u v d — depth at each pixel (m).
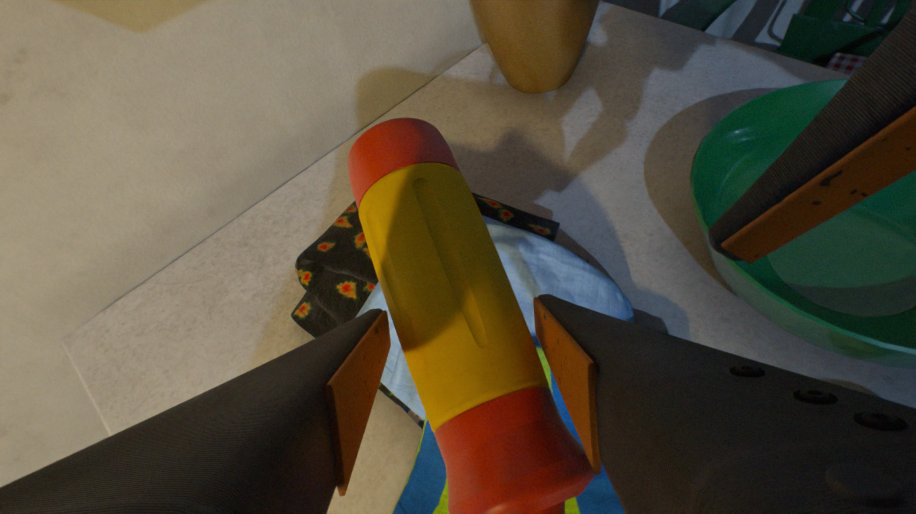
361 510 0.351
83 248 0.494
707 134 0.402
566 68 0.557
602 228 0.460
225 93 0.511
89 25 0.412
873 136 0.075
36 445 0.565
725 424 0.051
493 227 0.363
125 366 0.450
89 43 0.418
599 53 0.612
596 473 0.079
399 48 0.628
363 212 0.136
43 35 0.396
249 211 0.543
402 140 0.136
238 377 0.082
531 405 0.107
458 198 0.130
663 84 0.562
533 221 0.413
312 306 0.416
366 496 0.356
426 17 0.632
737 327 0.387
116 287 0.535
